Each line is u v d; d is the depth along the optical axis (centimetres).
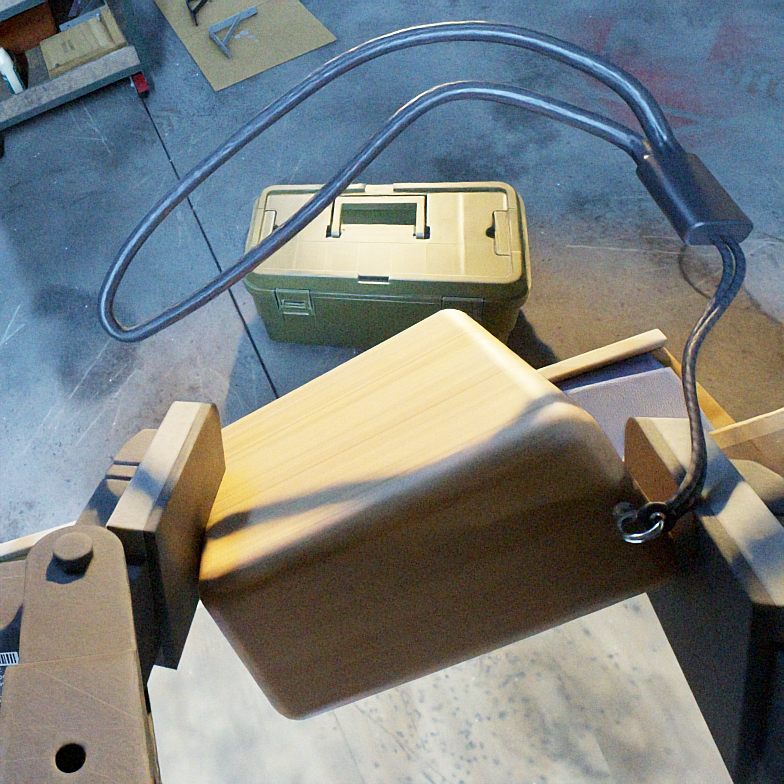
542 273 121.4
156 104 193.8
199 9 214.2
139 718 5.4
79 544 8.2
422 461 8.6
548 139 138.2
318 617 8.8
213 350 137.6
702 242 9.5
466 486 8.0
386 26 178.3
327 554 8.6
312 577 8.7
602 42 148.2
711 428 48.6
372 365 12.2
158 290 152.4
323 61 179.0
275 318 124.7
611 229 121.4
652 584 7.6
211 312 143.5
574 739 28.2
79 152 193.3
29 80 194.2
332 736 31.5
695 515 7.0
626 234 119.7
